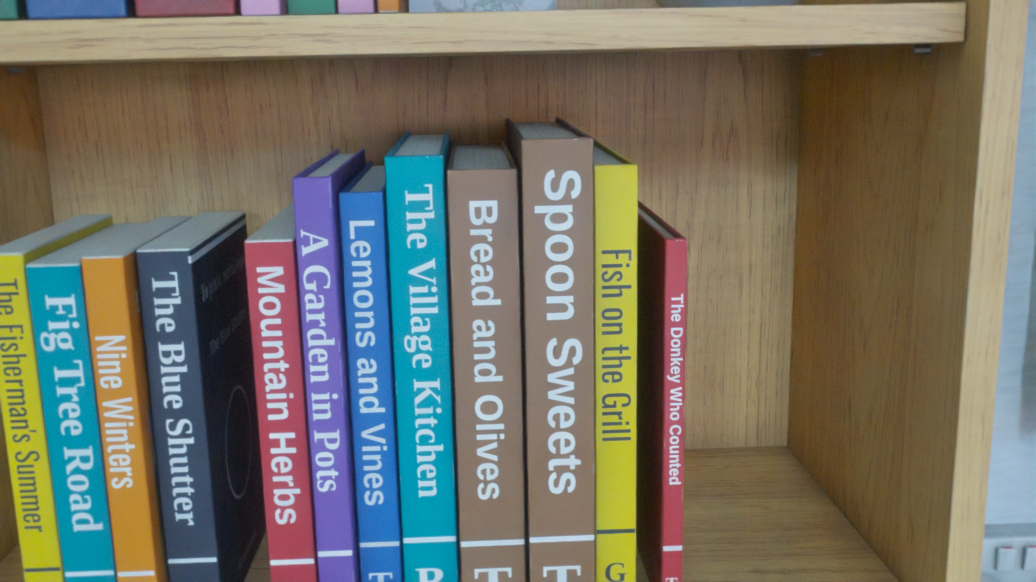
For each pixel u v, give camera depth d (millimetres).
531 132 568
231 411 570
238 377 589
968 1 477
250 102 707
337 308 494
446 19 468
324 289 492
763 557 605
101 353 494
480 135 719
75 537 517
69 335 495
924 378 536
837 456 670
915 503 552
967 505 510
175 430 516
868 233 606
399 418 516
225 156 714
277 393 506
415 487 524
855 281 629
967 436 502
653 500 556
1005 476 816
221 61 700
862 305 619
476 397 511
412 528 529
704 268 747
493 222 493
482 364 508
